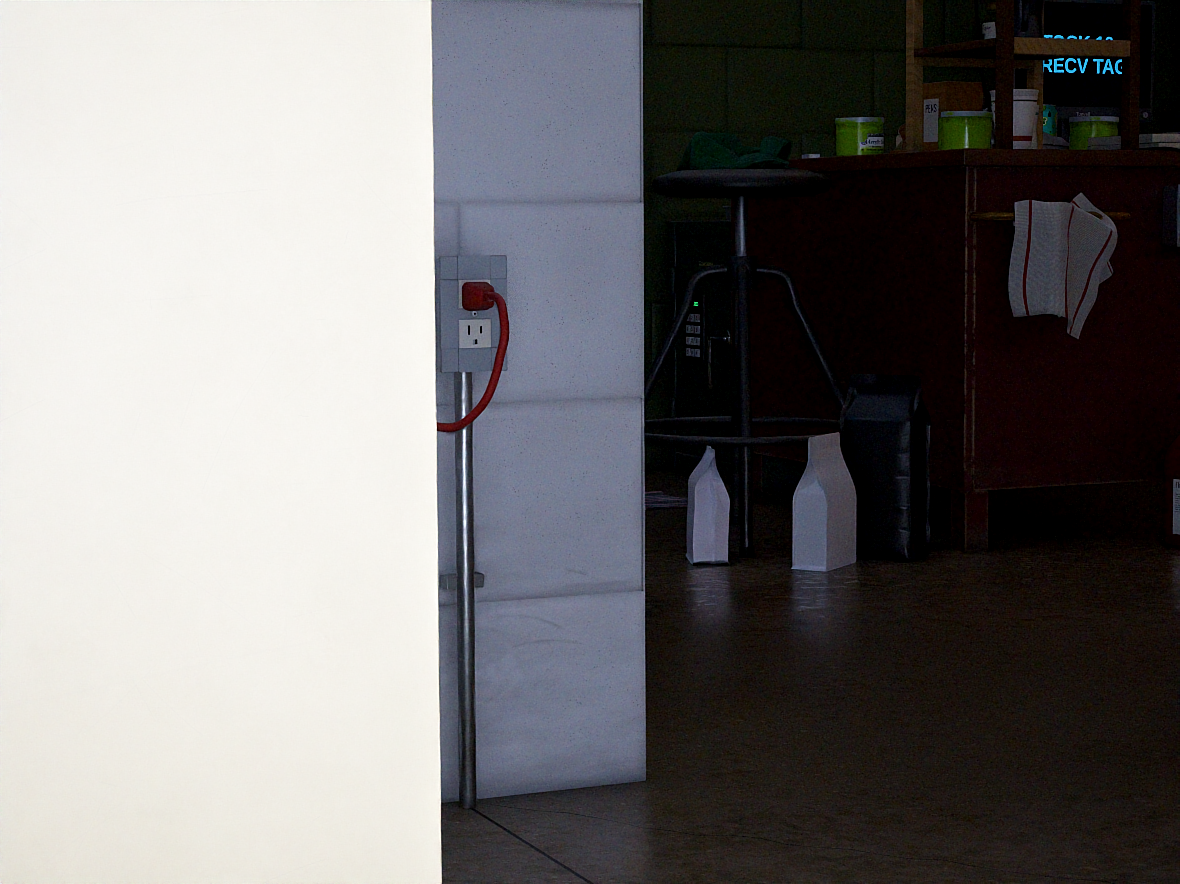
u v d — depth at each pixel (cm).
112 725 62.3
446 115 234.5
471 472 235.5
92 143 60.9
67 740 61.8
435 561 65.6
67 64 60.5
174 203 61.9
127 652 62.3
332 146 63.5
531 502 241.3
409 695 65.5
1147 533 447.5
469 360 231.8
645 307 563.0
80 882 62.2
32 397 60.8
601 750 246.6
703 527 407.8
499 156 237.0
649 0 557.6
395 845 65.7
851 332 456.5
